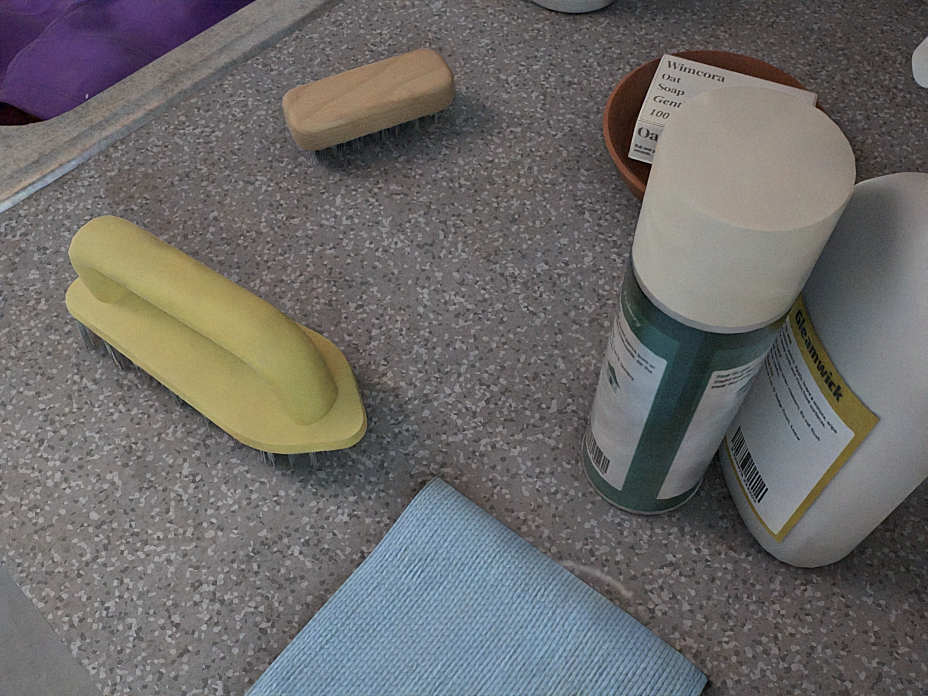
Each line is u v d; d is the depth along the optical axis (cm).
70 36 74.5
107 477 46.9
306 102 54.7
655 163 29.5
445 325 51.3
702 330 32.2
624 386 37.9
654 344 34.3
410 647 41.9
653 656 41.1
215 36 61.8
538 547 45.2
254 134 58.0
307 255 53.5
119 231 43.9
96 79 71.9
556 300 52.1
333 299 52.1
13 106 74.0
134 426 48.3
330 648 41.7
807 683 42.1
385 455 47.5
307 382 42.7
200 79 59.7
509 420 48.5
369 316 51.5
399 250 53.7
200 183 56.1
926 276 29.4
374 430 48.2
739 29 62.6
